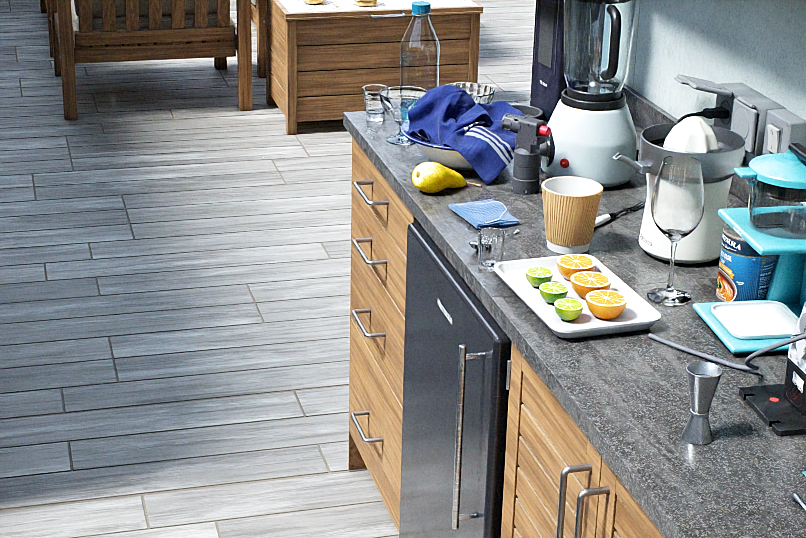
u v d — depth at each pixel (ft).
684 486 6.158
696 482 6.190
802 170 7.129
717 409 6.790
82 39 20.429
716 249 8.351
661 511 5.988
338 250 16.458
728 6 9.495
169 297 15.180
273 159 19.290
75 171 18.685
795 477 6.245
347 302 15.168
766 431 6.608
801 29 8.661
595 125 9.364
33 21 25.879
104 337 14.282
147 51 20.861
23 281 15.472
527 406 7.720
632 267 8.326
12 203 17.583
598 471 6.795
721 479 6.217
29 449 12.286
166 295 15.225
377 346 10.769
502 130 9.718
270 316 14.812
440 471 9.140
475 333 8.224
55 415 12.831
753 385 7.020
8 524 11.245
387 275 10.320
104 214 17.319
